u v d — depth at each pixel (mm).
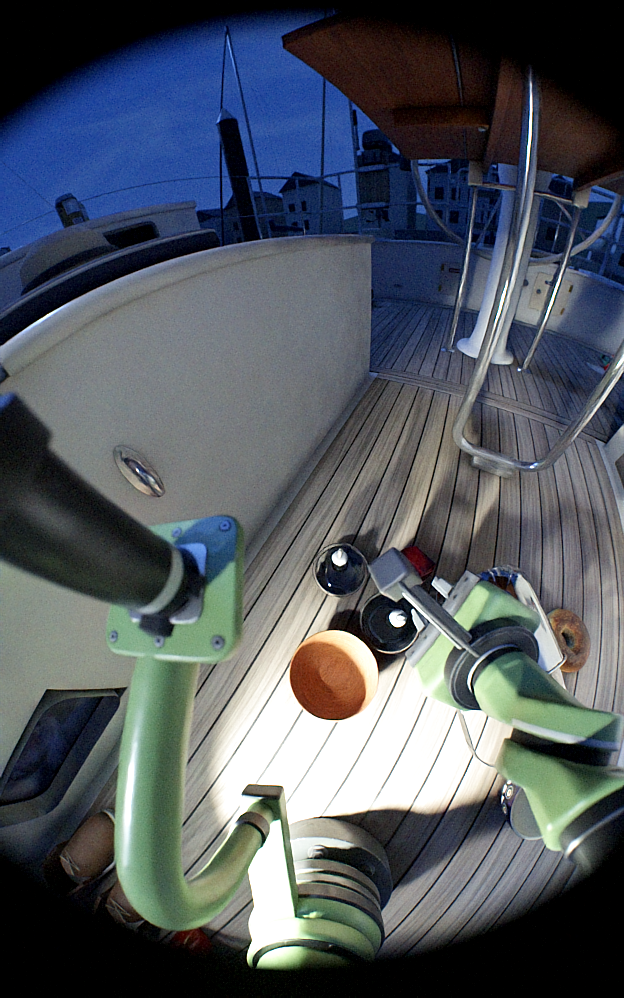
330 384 533
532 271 840
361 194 1170
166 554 70
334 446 573
